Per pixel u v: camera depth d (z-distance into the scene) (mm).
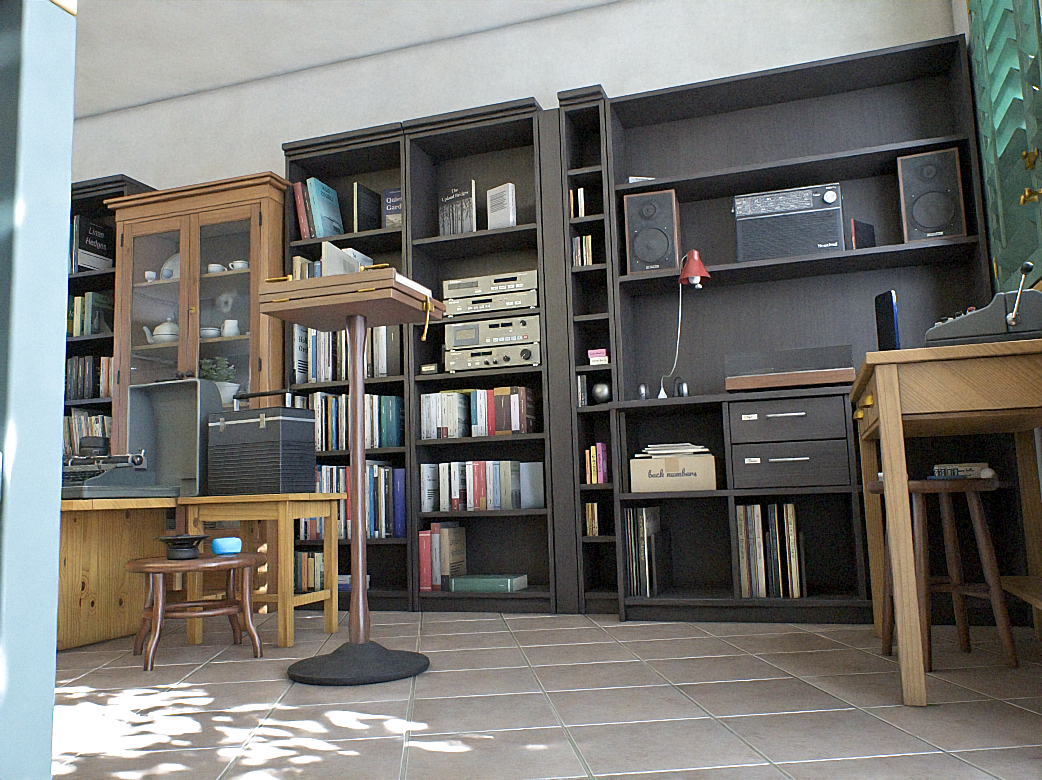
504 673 2207
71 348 4386
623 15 3759
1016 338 1828
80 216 4286
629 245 3357
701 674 2117
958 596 2276
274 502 2797
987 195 2780
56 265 528
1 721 472
